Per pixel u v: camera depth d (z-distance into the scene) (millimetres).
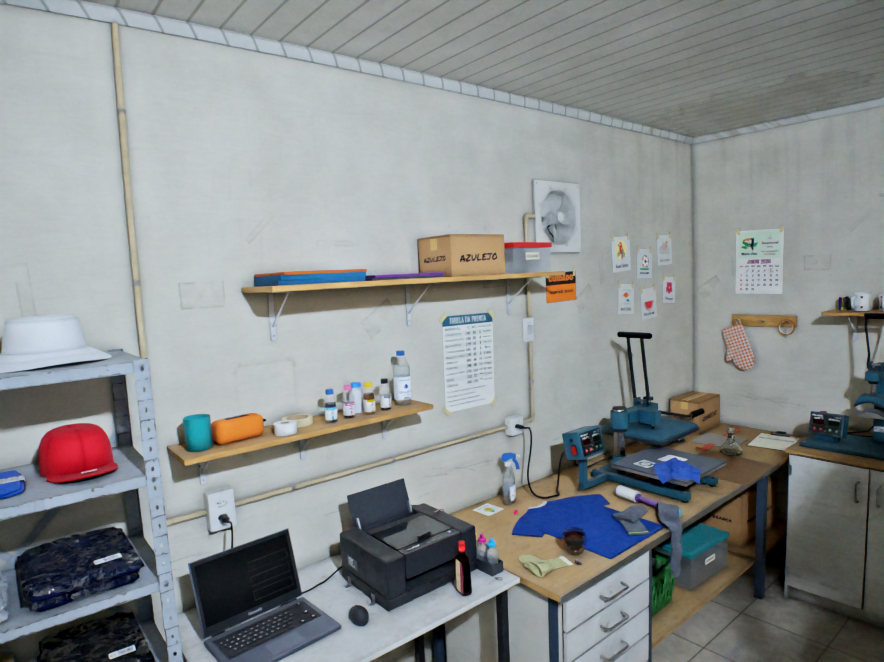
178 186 1769
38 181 1538
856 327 3102
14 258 1513
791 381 3398
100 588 1381
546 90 2591
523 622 2023
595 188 3090
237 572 1749
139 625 1723
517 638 2055
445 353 2480
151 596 1730
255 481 1972
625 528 2276
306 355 2072
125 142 1650
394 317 2306
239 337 1914
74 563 1425
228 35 1810
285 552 1860
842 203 3097
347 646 1621
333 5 1680
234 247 1889
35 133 1527
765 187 3399
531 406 2825
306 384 2077
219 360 1876
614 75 2421
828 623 2744
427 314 2410
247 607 1744
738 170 3510
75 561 1435
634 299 3375
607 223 3173
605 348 3215
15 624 1260
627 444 3403
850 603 2728
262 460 1985
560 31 1946
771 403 3500
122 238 1677
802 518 2871
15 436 1532
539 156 2798
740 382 3636
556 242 2986
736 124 3364
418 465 2418
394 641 1635
